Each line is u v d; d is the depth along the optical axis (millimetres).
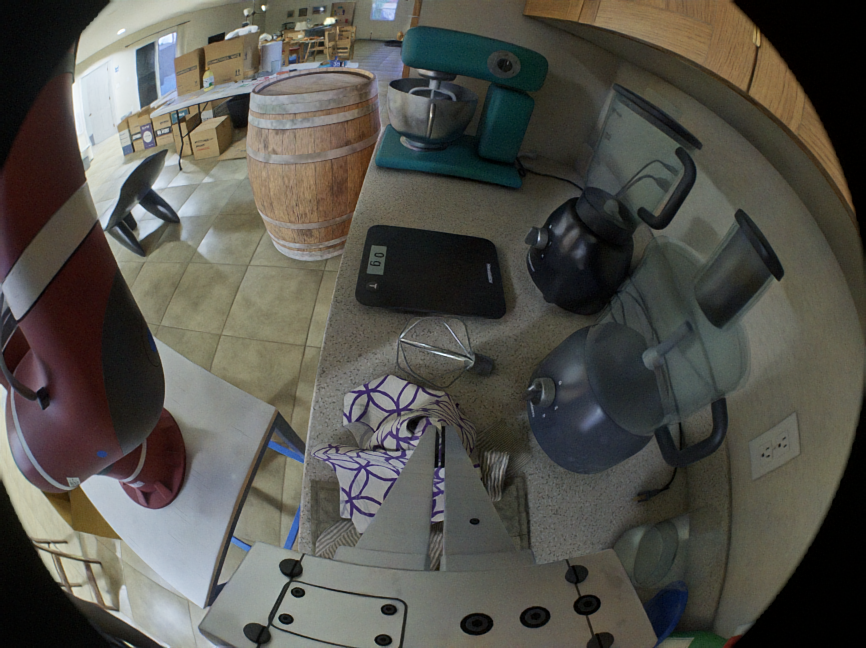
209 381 483
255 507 990
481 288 495
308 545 282
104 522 507
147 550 268
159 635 360
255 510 983
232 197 1941
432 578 59
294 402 1271
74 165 68
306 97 935
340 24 7240
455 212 621
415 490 120
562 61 597
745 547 155
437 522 313
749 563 120
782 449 167
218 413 457
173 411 435
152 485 327
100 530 456
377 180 651
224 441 434
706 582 188
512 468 364
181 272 1528
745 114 115
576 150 851
